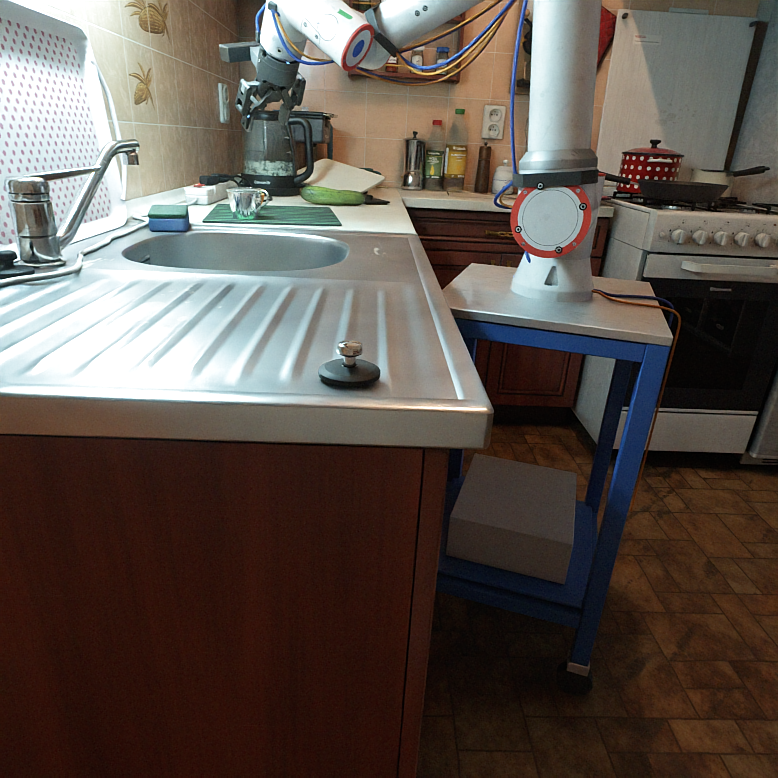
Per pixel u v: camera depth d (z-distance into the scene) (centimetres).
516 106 214.4
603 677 120.7
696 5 202.6
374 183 176.0
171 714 49.9
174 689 48.7
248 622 45.8
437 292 68.7
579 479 193.2
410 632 46.9
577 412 222.5
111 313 57.0
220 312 59.2
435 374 45.3
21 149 78.7
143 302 61.3
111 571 43.5
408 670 48.6
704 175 196.5
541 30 78.4
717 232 167.2
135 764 52.4
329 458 39.9
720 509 180.8
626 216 185.5
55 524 41.6
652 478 196.2
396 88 211.1
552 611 109.8
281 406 38.2
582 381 218.5
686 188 167.3
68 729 50.4
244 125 112.9
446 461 40.5
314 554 43.2
